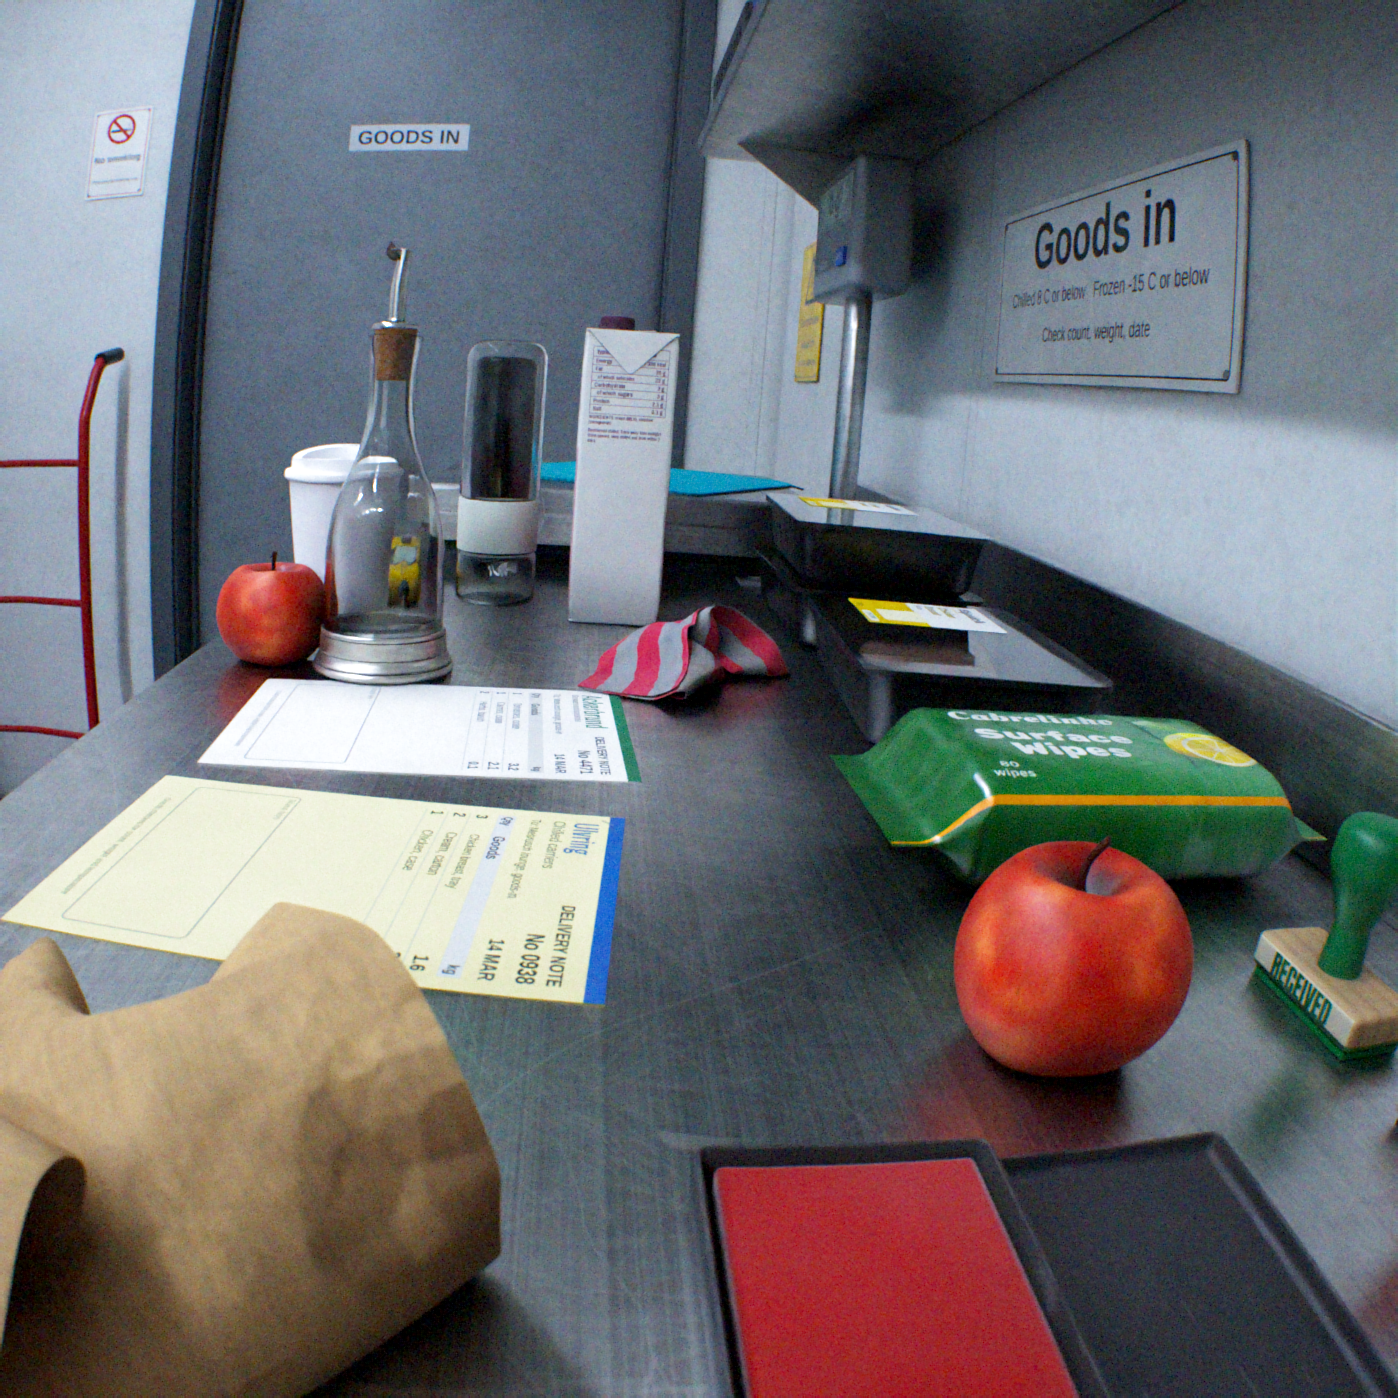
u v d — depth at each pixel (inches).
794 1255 7.86
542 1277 8.09
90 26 70.09
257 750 19.62
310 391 85.39
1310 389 18.64
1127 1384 6.68
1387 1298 7.17
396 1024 7.19
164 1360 5.55
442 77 78.41
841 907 15.42
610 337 30.00
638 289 84.82
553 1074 11.03
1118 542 27.81
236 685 23.65
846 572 30.45
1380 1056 11.27
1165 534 25.16
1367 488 16.94
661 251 82.99
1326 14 15.72
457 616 32.11
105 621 85.43
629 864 16.37
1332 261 17.35
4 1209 4.88
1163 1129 10.24
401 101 78.78
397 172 80.61
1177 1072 11.31
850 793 20.02
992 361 37.64
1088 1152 9.47
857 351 45.34
